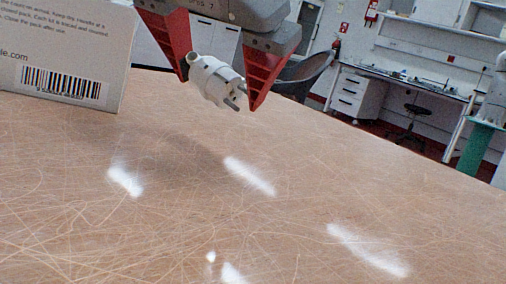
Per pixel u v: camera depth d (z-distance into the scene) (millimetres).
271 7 320
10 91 439
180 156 395
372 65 6401
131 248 238
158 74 754
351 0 6826
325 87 7149
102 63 447
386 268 298
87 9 428
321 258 286
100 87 454
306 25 7323
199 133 482
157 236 257
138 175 331
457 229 413
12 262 202
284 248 285
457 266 333
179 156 395
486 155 5487
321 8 7113
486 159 5487
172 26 389
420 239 364
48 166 305
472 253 366
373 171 531
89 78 449
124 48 446
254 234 292
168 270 229
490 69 5387
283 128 622
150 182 325
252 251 270
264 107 735
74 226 244
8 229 225
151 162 363
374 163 570
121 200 287
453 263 336
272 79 370
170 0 351
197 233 272
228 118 588
